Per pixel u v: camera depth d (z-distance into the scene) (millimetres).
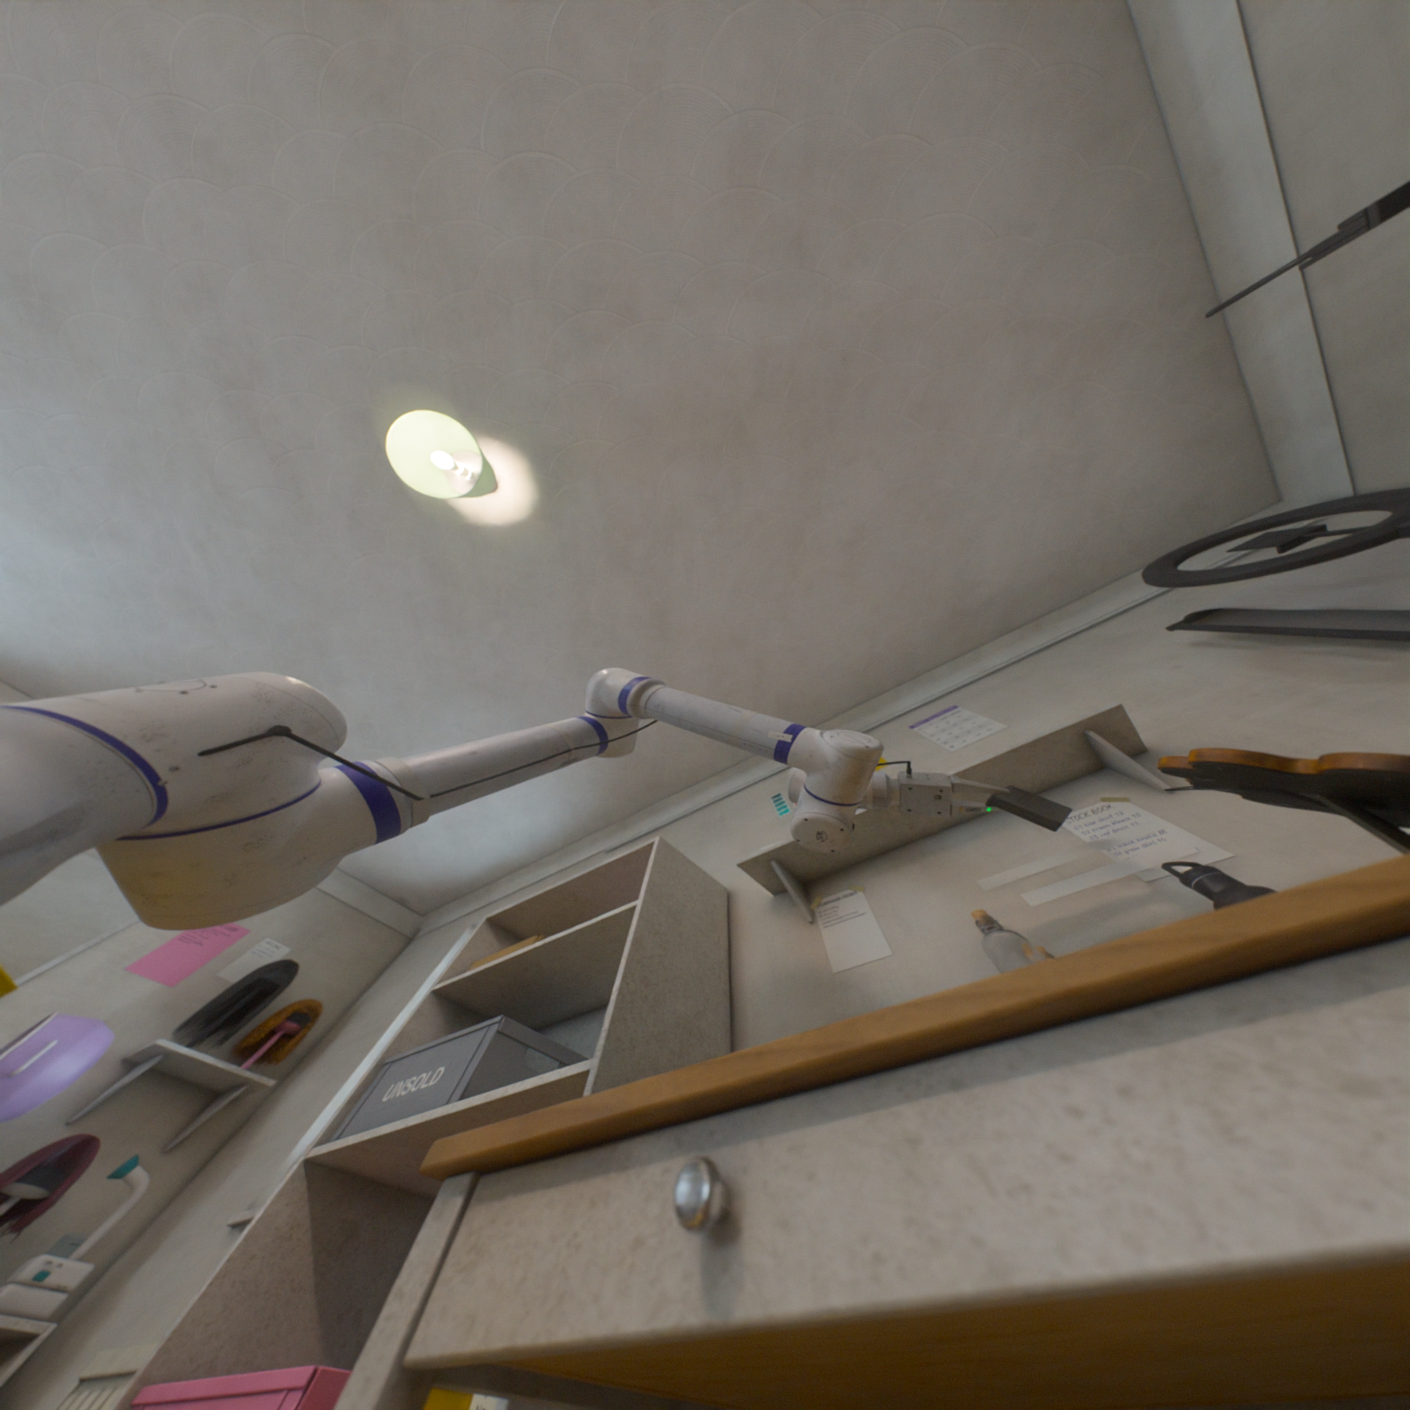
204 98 1070
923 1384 287
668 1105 287
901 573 1561
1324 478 1361
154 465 1439
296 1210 692
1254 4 913
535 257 1193
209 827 365
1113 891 699
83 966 1521
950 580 1570
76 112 1083
